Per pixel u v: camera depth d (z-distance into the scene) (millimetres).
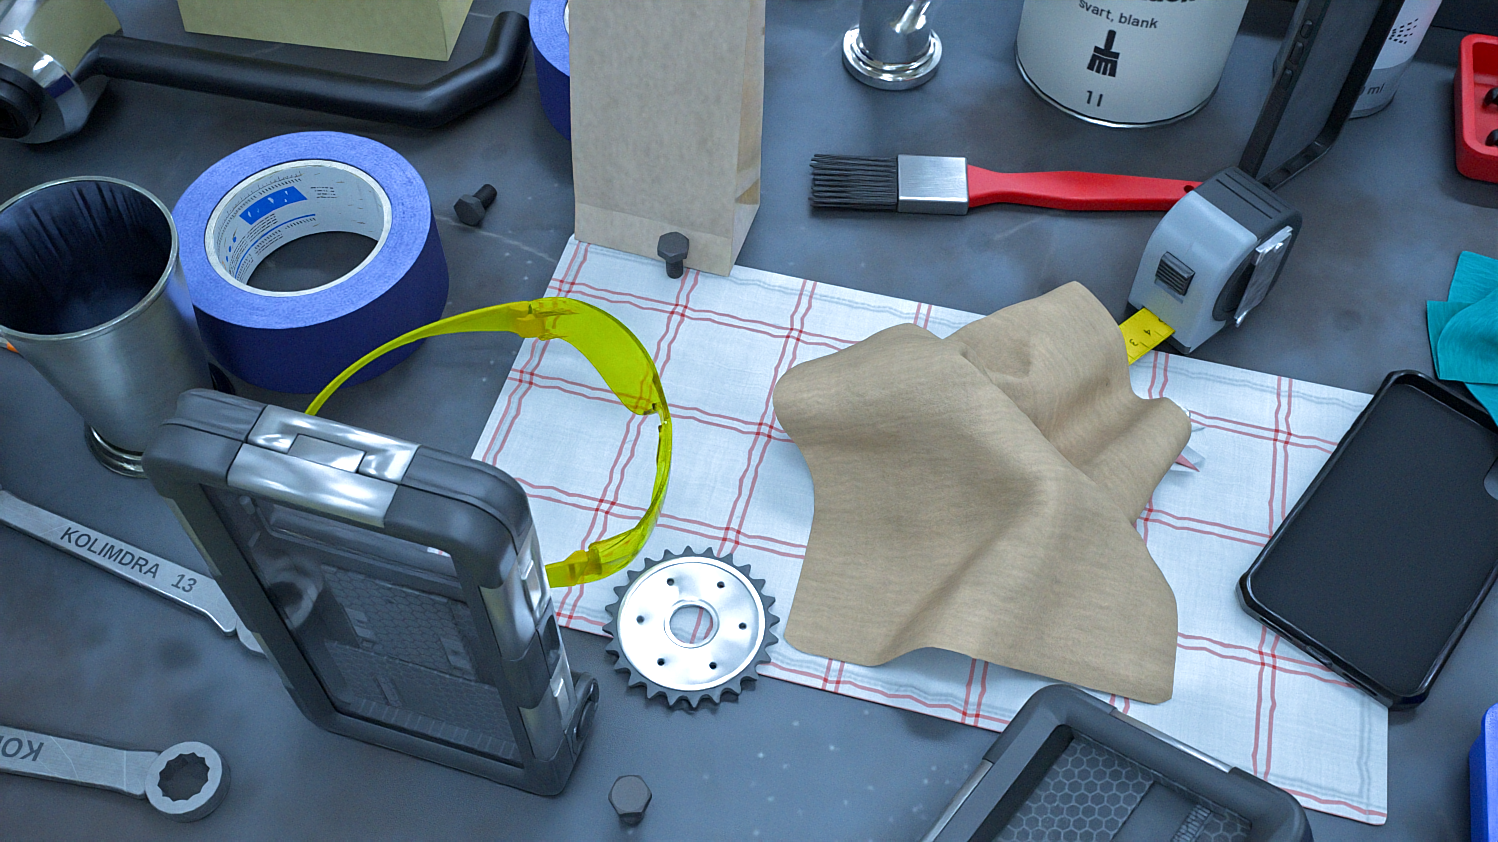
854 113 751
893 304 677
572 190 719
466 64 740
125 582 593
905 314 674
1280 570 593
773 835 534
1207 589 592
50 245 576
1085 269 691
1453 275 689
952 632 537
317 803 541
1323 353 663
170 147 735
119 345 540
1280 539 602
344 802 541
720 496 617
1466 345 657
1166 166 730
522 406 643
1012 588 541
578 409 642
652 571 589
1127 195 706
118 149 735
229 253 660
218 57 721
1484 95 756
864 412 574
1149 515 612
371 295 618
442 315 674
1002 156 734
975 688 567
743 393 647
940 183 708
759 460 627
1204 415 641
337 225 698
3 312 559
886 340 591
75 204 569
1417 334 669
